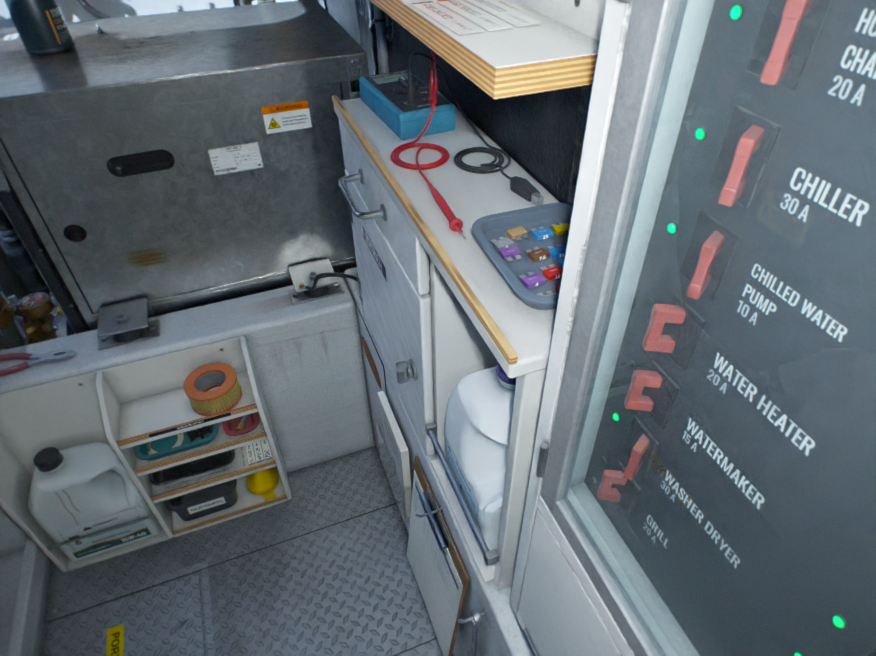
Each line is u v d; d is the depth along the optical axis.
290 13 1.251
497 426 0.668
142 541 1.281
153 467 1.142
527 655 0.697
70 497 1.124
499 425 0.669
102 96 0.934
